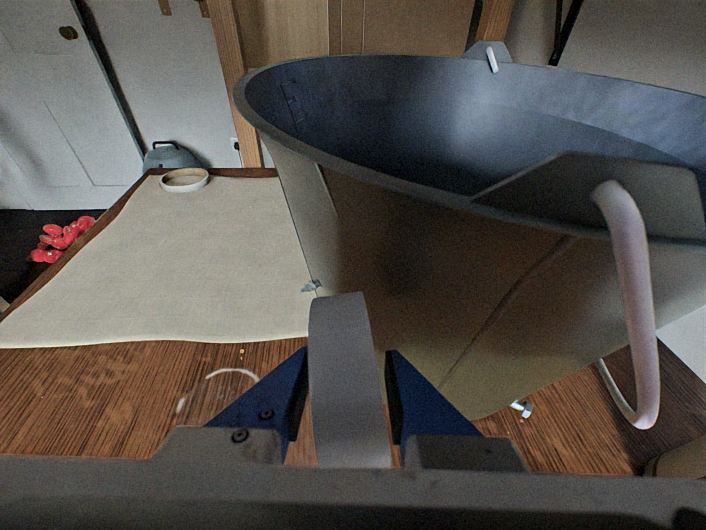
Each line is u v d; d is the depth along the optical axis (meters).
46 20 1.425
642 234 0.056
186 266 0.396
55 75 1.557
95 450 0.234
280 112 0.207
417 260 0.109
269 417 0.068
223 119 1.926
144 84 1.755
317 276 0.194
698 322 0.330
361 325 0.089
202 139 1.992
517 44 0.608
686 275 0.082
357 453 0.076
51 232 1.746
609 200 0.059
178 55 1.683
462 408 0.219
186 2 1.543
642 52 0.376
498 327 0.122
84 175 1.909
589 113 0.268
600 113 0.262
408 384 0.083
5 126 1.693
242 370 0.290
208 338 0.314
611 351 0.150
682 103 0.218
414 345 0.159
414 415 0.071
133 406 0.260
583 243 0.075
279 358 0.302
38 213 2.016
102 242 0.428
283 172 0.137
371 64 0.283
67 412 0.254
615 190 0.059
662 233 0.067
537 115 0.295
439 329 0.137
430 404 0.075
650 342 0.072
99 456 0.231
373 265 0.127
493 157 0.331
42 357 0.291
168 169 0.621
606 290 0.093
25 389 0.267
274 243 0.445
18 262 1.647
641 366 0.078
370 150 0.321
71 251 0.411
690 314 0.337
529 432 0.259
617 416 0.273
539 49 0.549
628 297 0.066
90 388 0.270
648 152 0.232
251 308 0.348
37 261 1.629
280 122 0.204
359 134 0.304
